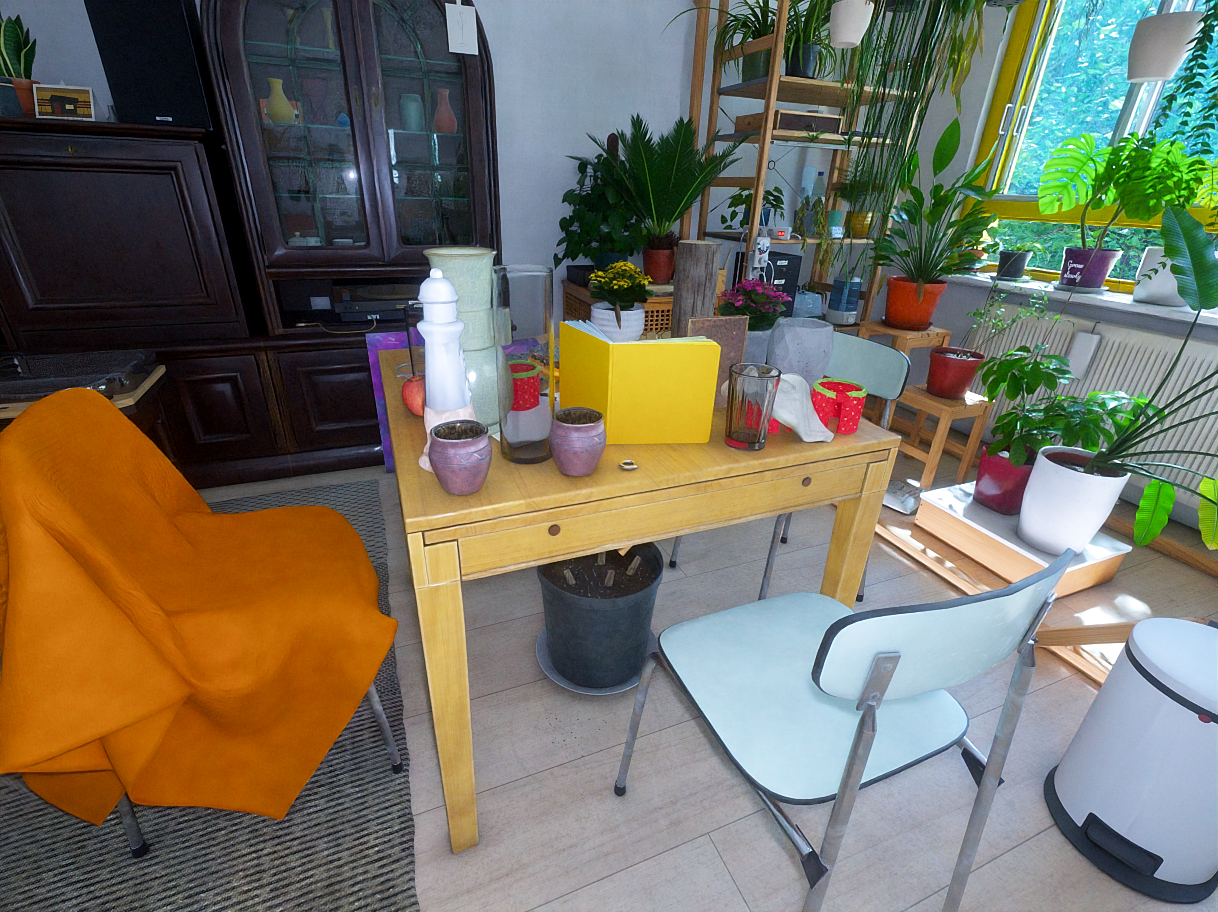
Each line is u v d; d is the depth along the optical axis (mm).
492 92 2190
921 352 3276
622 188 2678
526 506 814
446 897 1010
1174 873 1044
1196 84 1474
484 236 2396
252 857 1054
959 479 2527
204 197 1971
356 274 2274
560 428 843
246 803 1079
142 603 844
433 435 782
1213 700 926
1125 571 1973
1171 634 1058
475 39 2092
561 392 1110
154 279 2020
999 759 753
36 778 964
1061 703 1444
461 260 868
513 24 2480
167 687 833
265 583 1047
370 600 1111
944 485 2523
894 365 1476
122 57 1837
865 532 1149
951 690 1471
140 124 1825
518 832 1115
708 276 1443
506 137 2650
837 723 822
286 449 2381
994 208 2840
